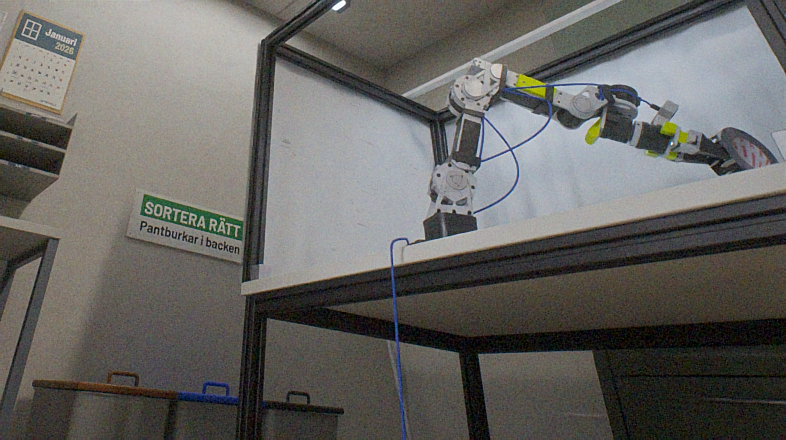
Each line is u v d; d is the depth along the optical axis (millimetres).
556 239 792
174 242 2291
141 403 1545
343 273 1110
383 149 1958
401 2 3120
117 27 2606
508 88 1213
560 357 2169
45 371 1830
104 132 2331
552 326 1428
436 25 3274
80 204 2139
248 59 3019
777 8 666
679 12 1549
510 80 1250
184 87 2681
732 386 1308
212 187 2523
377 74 3658
